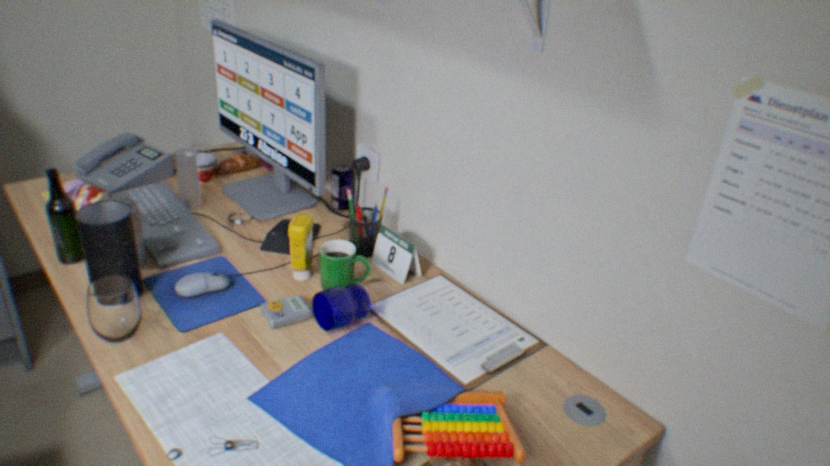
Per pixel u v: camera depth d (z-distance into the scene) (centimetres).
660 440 114.4
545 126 117.2
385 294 142.1
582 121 110.4
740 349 97.9
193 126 266.6
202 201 175.6
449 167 141.8
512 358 123.8
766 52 84.4
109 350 120.1
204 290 135.2
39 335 233.8
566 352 127.5
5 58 220.3
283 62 152.0
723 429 103.7
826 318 86.6
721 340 100.0
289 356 121.9
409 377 118.6
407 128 150.4
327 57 170.4
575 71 109.0
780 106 84.5
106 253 124.9
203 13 228.2
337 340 126.7
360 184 173.3
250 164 194.4
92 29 233.5
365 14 152.2
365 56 156.5
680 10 92.0
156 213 163.5
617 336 116.2
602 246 113.8
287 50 151.5
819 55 79.6
